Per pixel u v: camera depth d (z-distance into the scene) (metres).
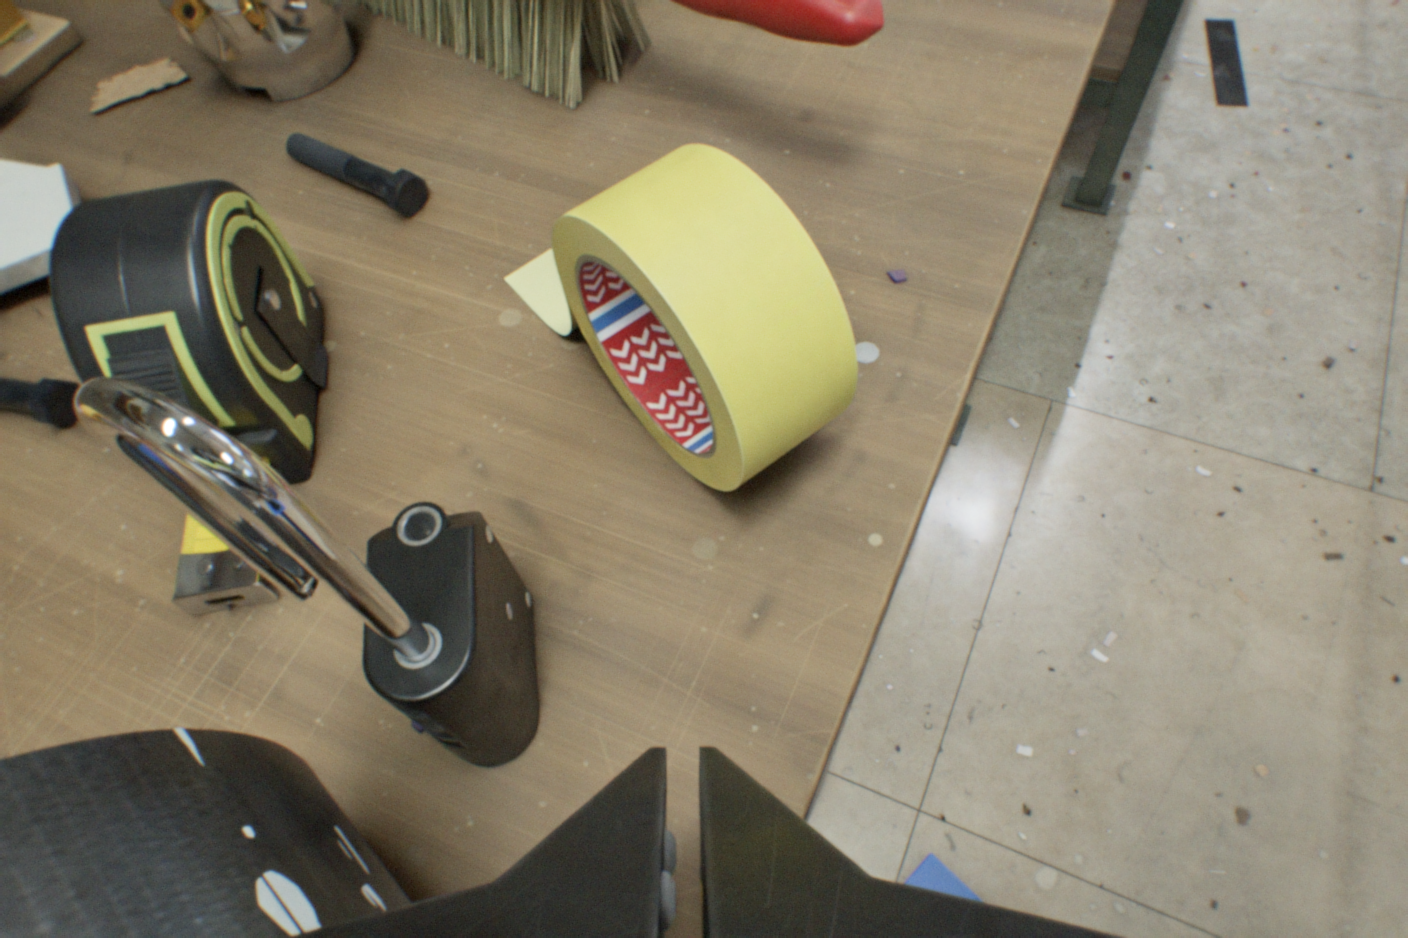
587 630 0.265
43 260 0.340
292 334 0.300
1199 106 1.512
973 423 1.233
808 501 0.281
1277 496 1.143
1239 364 1.247
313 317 0.323
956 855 0.962
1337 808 0.956
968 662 1.066
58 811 0.128
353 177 0.361
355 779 0.248
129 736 0.145
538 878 0.091
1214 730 1.006
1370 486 1.140
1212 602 1.080
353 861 0.161
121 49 0.435
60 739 0.261
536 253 0.344
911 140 0.360
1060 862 0.950
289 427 0.286
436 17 0.414
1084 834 0.962
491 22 0.393
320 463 0.303
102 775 0.136
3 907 0.115
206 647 0.272
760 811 0.108
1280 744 0.993
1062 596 1.098
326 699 0.260
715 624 0.263
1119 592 1.095
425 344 0.326
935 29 0.394
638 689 0.255
